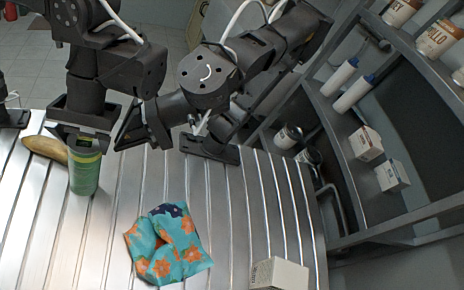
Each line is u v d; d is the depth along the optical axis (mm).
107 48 239
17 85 1909
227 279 504
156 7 2193
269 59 297
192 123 312
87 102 318
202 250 526
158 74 256
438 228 402
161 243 523
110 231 562
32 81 1927
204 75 240
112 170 610
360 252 726
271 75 386
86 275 512
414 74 441
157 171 610
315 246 528
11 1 251
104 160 621
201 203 576
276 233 545
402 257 525
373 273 642
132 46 238
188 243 511
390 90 555
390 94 559
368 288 652
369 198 531
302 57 326
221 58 226
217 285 499
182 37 2305
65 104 349
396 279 535
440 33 235
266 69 293
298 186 601
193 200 579
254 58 249
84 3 195
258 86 417
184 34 2340
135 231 537
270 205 575
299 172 623
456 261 335
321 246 528
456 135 337
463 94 231
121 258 526
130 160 622
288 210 570
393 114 561
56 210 568
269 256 523
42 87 1892
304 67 1045
